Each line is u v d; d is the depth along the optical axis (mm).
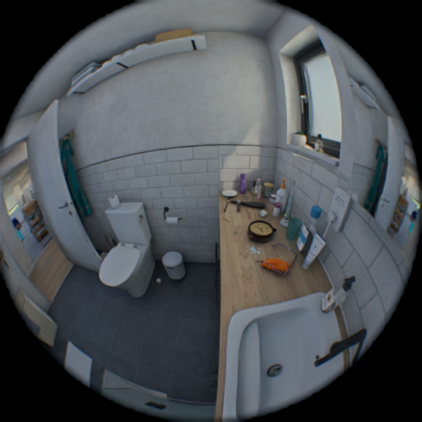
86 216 1344
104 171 1094
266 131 891
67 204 825
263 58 568
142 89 753
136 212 1089
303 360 166
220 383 138
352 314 158
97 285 1170
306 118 629
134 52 426
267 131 890
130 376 340
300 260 494
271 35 339
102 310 905
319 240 388
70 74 338
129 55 440
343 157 318
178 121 898
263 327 352
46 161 614
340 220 337
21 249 653
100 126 884
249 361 210
